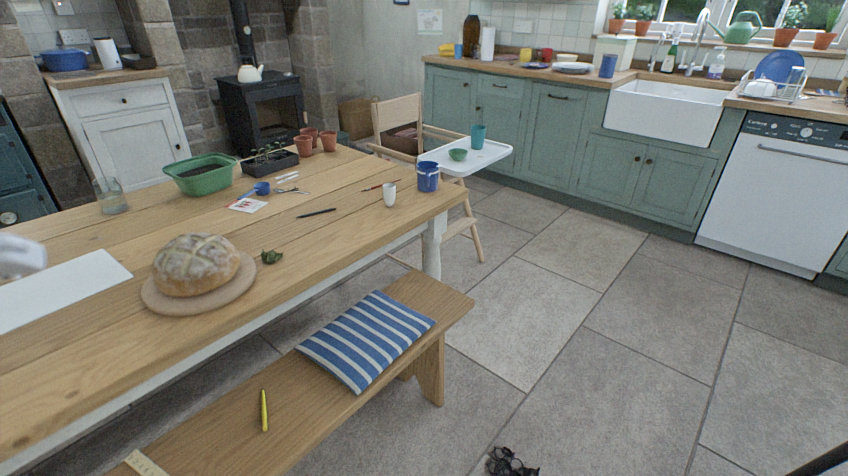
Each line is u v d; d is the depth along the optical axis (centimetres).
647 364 178.0
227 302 95.9
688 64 261.0
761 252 232.1
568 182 291.8
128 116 261.0
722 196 233.7
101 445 144.4
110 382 77.2
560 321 200.2
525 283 225.5
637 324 199.0
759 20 244.8
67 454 141.5
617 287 223.4
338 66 435.6
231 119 342.4
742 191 226.6
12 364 80.7
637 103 241.1
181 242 96.2
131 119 262.8
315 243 119.3
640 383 169.4
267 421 103.6
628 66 281.4
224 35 337.5
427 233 156.7
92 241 119.0
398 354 120.1
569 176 289.5
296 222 129.7
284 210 136.6
